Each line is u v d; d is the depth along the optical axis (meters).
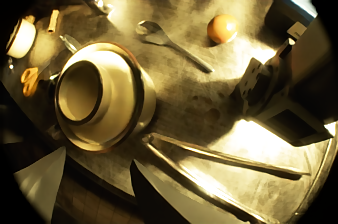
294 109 0.071
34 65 0.278
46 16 0.293
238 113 0.213
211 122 0.217
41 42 0.281
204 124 0.218
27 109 0.270
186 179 0.214
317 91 0.053
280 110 0.078
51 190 0.051
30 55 0.286
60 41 0.268
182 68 0.228
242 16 0.222
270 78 0.096
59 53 0.257
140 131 0.185
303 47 0.063
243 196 0.200
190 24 0.232
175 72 0.229
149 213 0.069
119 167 0.228
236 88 0.204
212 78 0.221
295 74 0.067
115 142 0.143
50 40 0.275
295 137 0.091
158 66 0.233
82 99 0.137
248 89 0.112
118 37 0.246
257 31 0.217
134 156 0.227
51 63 0.266
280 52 0.096
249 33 0.219
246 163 0.187
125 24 0.247
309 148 0.188
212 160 0.212
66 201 1.091
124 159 0.228
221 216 0.051
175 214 0.053
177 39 0.232
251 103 0.113
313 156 0.185
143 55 0.237
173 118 0.224
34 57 0.281
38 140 1.180
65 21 0.273
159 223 0.061
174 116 0.224
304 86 0.059
